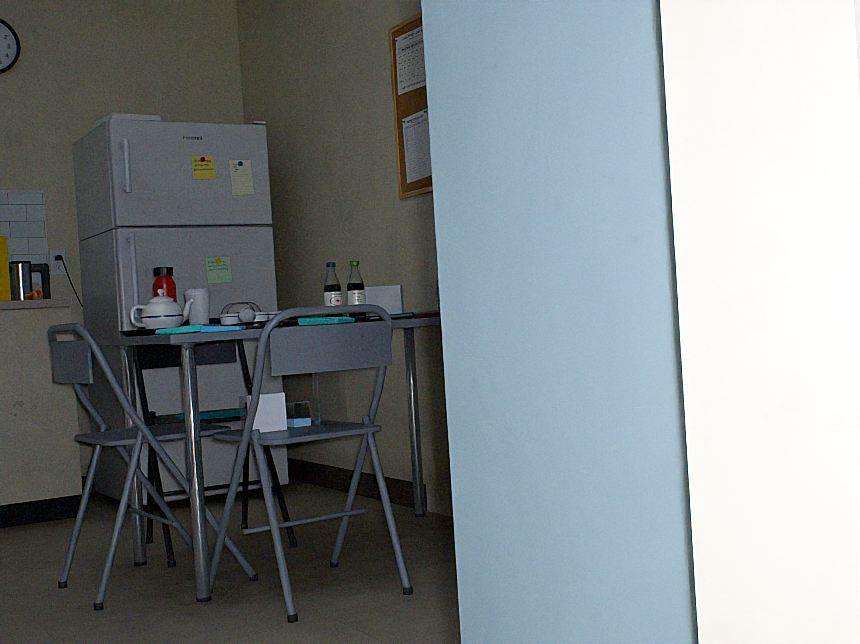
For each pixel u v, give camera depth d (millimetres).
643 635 765
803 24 506
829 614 513
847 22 486
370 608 2828
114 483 4743
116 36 5216
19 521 4438
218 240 4702
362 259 4527
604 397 786
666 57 584
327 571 3278
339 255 4707
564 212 813
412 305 4197
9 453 4359
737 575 561
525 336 864
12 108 4964
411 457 4082
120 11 5229
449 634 2555
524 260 859
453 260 948
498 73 874
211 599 3022
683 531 724
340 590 3037
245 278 4761
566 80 802
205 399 4654
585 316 799
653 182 730
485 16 885
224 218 4718
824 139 500
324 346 2825
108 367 3003
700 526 582
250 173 4784
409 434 4275
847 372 497
